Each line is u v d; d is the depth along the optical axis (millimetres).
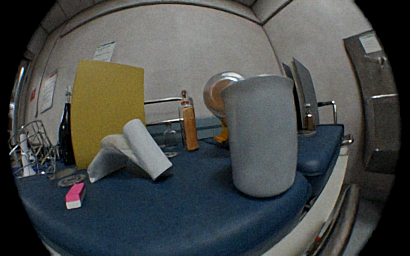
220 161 197
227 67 863
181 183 128
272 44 1080
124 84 284
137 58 637
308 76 374
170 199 93
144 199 91
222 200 86
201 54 792
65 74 380
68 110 194
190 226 58
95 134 207
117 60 584
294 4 432
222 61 849
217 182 121
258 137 70
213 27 832
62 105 403
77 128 162
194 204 84
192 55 769
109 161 149
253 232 51
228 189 102
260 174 71
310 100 348
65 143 171
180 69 742
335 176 118
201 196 96
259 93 67
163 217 67
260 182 72
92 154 194
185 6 735
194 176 146
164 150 386
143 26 624
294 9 486
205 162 203
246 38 958
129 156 131
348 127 435
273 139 66
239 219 61
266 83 64
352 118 382
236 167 89
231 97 82
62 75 362
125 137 139
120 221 53
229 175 134
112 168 174
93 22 396
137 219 60
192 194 101
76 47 382
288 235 70
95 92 205
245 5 1032
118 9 474
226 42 870
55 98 351
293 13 539
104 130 231
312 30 472
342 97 458
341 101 479
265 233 52
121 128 277
